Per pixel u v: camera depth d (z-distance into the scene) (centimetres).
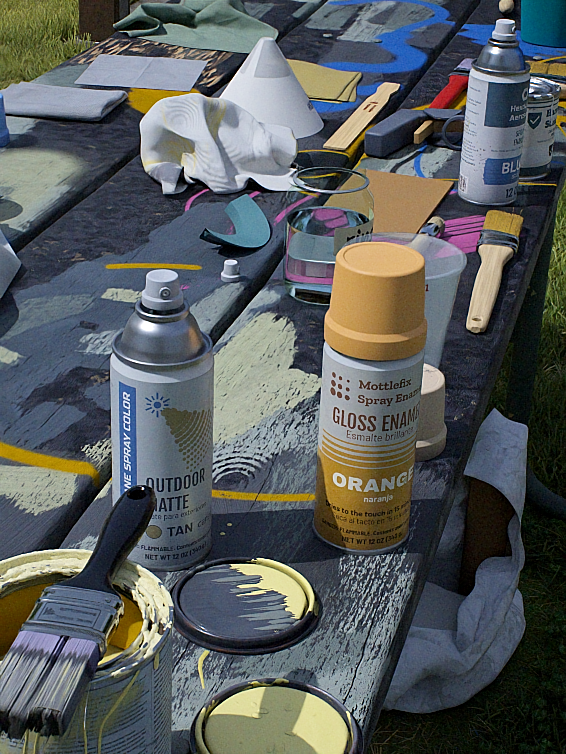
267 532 97.3
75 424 109.7
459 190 157.8
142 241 143.4
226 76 199.9
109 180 159.2
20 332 123.7
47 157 165.4
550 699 199.4
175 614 87.9
